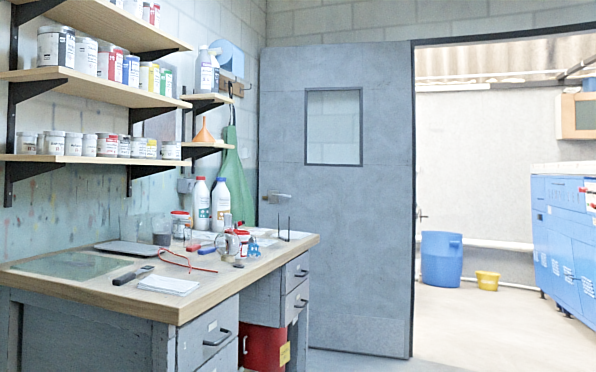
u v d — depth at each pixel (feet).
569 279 12.898
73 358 4.277
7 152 4.902
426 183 18.804
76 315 4.120
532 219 16.166
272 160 11.518
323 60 11.227
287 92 11.482
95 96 5.809
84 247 5.794
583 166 11.561
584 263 11.932
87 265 4.669
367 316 10.564
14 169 4.882
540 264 15.436
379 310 10.484
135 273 4.313
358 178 10.811
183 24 8.482
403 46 10.609
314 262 11.050
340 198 10.925
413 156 10.659
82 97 6.014
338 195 10.945
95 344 4.159
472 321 13.043
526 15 9.676
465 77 17.911
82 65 4.929
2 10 4.900
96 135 4.936
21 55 5.119
